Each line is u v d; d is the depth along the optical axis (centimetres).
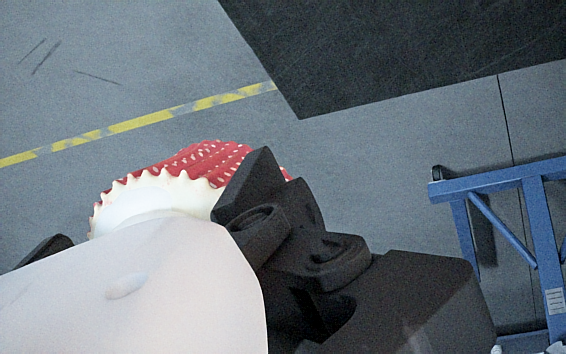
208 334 6.5
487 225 288.4
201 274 7.1
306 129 224.9
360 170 248.0
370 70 63.0
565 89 201.3
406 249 311.3
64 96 209.1
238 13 56.5
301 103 67.9
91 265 8.0
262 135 228.4
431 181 254.5
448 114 215.5
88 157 242.3
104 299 6.8
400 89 65.5
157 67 196.6
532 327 429.4
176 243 7.6
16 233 304.3
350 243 9.8
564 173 218.7
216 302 6.9
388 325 7.7
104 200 17.5
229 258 7.8
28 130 226.5
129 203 16.8
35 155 241.2
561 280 197.0
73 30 181.5
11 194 269.3
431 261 8.7
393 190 261.1
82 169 250.1
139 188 16.7
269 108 214.6
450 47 59.7
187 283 6.8
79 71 197.9
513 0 53.9
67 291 7.5
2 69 196.2
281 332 11.7
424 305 7.7
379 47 60.1
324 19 57.0
